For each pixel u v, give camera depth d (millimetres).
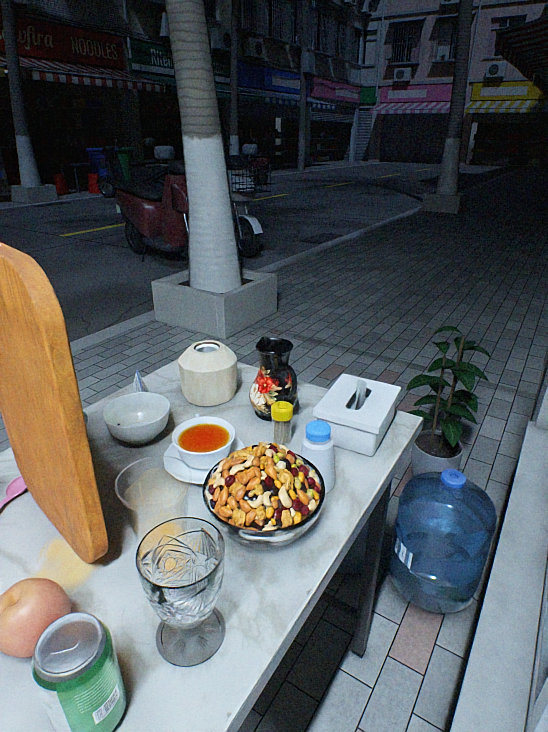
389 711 1095
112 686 405
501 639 786
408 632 1273
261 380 874
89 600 551
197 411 931
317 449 689
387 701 1115
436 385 1720
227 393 949
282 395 868
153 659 489
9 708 444
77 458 490
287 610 541
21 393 545
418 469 1778
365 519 695
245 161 4832
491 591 870
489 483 1826
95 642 392
